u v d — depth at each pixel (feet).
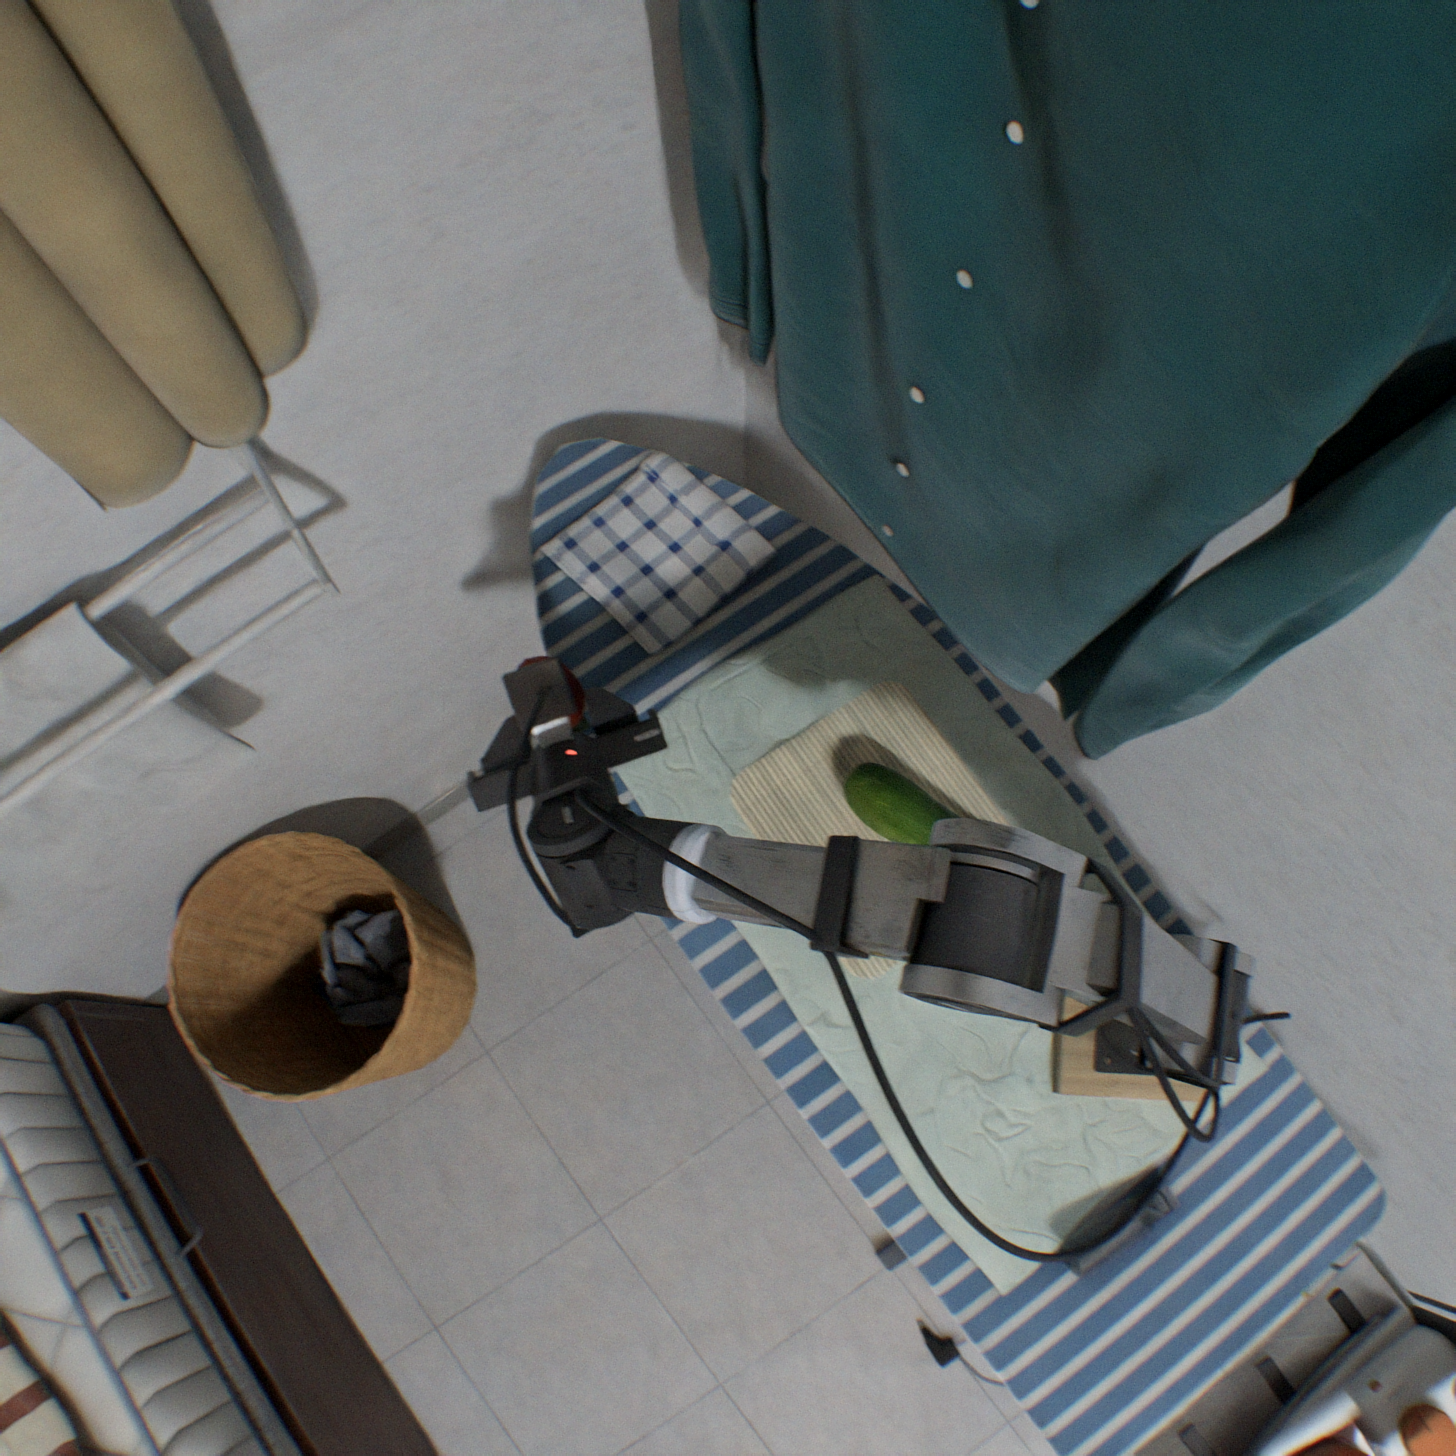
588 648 3.055
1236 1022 2.183
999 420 1.785
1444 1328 2.286
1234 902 3.066
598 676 3.029
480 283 2.706
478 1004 5.554
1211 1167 2.591
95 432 1.743
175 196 1.559
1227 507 1.358
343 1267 5.134
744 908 1.848
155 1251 4.003
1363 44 0.824
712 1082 5.420
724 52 1.732
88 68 1.307
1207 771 2.788
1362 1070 2.902
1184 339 1.238
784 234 1.976
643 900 1.967
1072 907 1.699
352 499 3.138
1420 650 1.827
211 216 1.633
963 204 1.523
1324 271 0.993
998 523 1.995
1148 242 1.181
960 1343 4.895
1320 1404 2.292
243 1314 4.176
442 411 3.063
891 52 1.363
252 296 1.852
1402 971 2.449
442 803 5.706
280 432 2.697
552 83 2.267
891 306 1.813
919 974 1.647
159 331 1.639
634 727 2.521
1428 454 1.003
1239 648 1.508
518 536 3.951
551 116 2.353
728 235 2.273
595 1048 5.480
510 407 3.256
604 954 5.628
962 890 1.662
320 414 2.740
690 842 1.924
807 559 3.129
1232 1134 2.615
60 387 1.605
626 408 3.672
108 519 2.529
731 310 2.518
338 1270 5.129
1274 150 0.944
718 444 4.315
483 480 3.501
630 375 3.514
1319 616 1.412
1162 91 1.017
